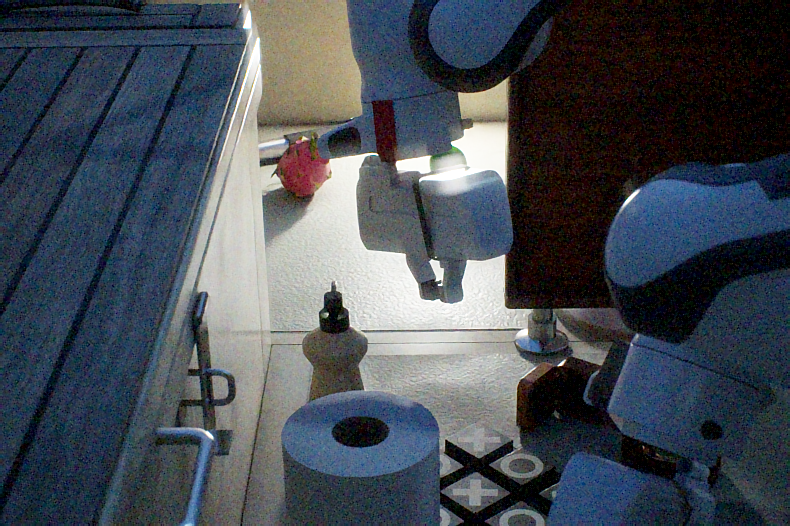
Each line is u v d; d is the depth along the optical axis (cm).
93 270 99.8
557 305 161.4
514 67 119.7
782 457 151.7
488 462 146.2
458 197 126.7
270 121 240.6
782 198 73.2
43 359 89.1
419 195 131.0
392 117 129.8
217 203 117.1
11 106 128.9
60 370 88.1
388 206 138.1
